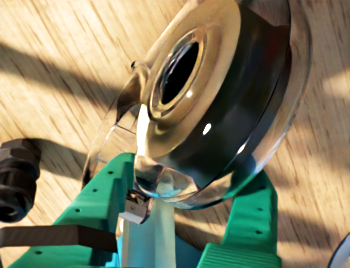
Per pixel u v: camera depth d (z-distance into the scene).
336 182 0.276
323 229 0.298
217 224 0.293
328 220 0.294
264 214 0.168
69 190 0.274
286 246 0.306
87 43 0.222
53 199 0.278
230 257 0.137
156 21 0.217
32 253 0.152
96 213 0.168
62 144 0.255
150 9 0.214
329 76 0.236
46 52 0.224
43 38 0.220
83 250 0.154
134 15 0.215
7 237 0.150
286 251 0.309
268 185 0.179
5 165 0.237
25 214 0.229
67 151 0.258
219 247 0.141
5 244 0.147
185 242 0.292
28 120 0.246
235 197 0.175
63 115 0.245
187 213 0.287
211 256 0.137
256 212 0.168
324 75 0.235
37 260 0.149
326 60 0.231
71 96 0.238
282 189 0.278
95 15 0.215
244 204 0.171
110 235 0.159
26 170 0.238
